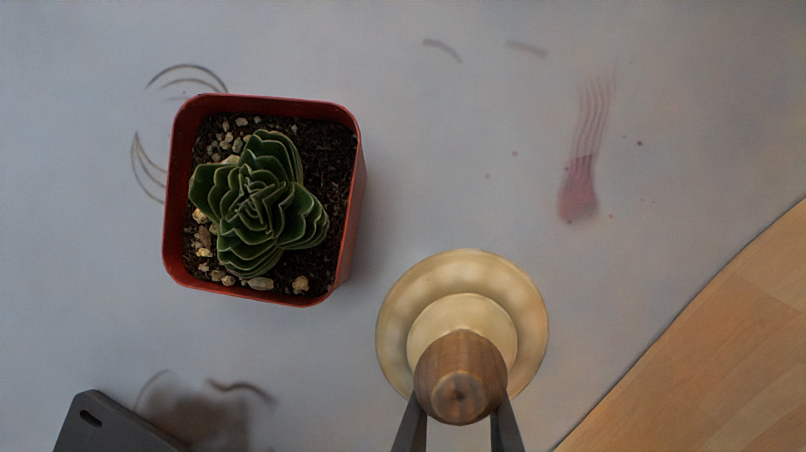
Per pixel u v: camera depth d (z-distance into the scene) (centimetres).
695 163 23.2
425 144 25.8
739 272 96.3
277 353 30.7
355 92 25.9
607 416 109.7
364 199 27.3
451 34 24.1
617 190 24.2
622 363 26.3
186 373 32.5
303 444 31.8
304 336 30.0
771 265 95.0
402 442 13.6
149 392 33.5
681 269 24.4
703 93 22.6
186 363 32.3
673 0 22.2
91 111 29.5
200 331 31.5
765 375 99.8
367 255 28.0
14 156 31.4
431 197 26.5
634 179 23.9
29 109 30.3
